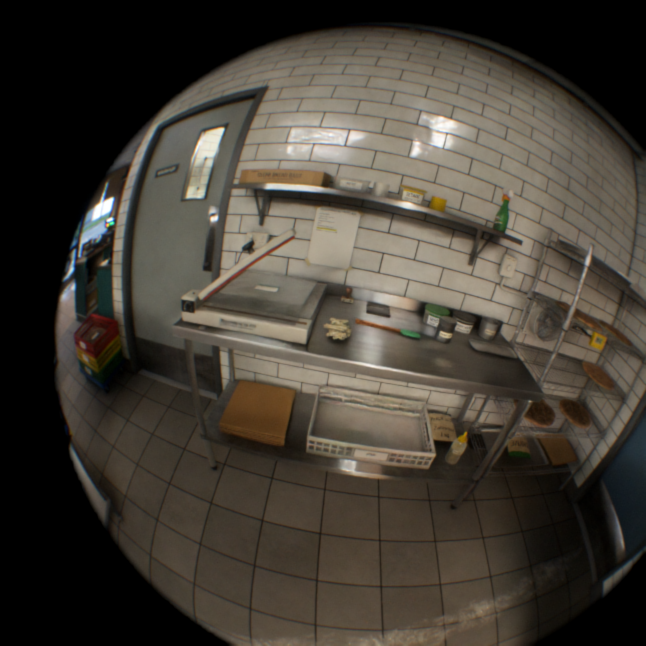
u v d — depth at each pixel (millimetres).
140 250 1320
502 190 1241
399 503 1536
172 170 1081
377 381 1774
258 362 1691
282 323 989
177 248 1372
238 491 1314
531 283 1490
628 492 1081
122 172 3000
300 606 816
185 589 568
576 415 1569
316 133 1081
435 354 1183
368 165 1190
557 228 1321
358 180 1074
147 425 1388
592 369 1496
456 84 904
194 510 1077
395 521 1419
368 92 958
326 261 1416
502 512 1552
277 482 1460
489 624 767
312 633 668
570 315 1050
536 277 1349
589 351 1717
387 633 748
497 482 1787
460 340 1362
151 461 1183
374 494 1561
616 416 1390
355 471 1328
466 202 1285
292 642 563
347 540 1252
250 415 1381
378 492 1582
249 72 717
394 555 1217
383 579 1071
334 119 1044
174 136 920
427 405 1870
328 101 977
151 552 638
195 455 1395
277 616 710
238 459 1503
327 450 1391
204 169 2025
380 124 1073
